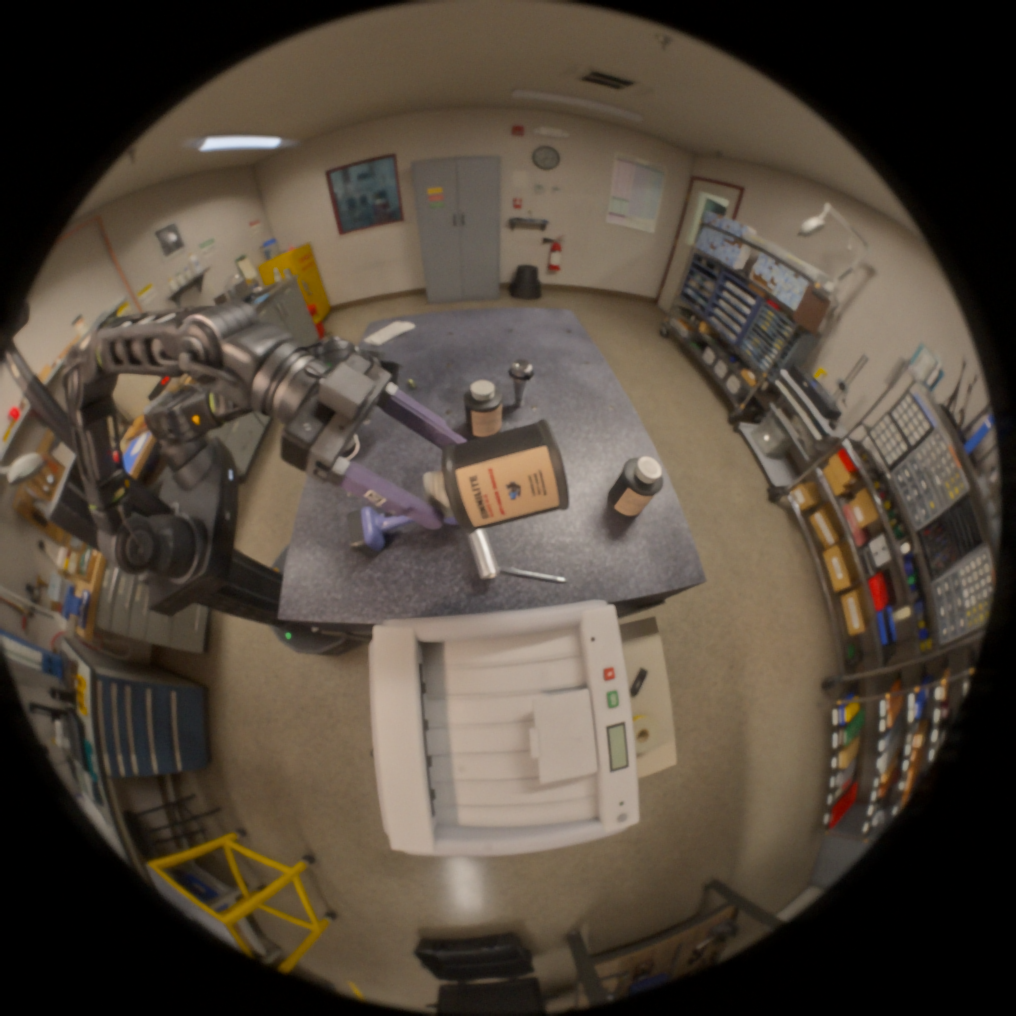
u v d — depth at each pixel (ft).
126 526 0.736
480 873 2.054
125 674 1.542
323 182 5.100
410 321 3.354
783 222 2.755
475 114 3.732
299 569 1.692
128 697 1.293
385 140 4.234
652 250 8.528
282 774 2.681
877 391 2.307
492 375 2.653
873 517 2.423
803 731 2.487
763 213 3.202
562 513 1.904
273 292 5.243
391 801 0.747
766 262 3.388
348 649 3.674
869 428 2.429
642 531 1.831
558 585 1.664
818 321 2.798
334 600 1.602
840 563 3.283
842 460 3.103
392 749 0.874
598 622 1.144
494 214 6.794
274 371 0.538
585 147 4.813
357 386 0.632
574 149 4.959
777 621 3.845
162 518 1.103
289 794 2.498
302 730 3.174
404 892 1.701
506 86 2.069
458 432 2.267
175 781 1.756
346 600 1.605
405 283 9.949
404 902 1.550
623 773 0.800
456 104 3.183
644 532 1.827
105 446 0.543
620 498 1.787
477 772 0.935
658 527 1.844
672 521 1.866
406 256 8.851
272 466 5.787
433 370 2.713
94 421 0.429
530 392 2.521
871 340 1.994
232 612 2.372
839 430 3.375
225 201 3.159
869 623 2.413
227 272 4.874
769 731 2.756
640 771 1.338
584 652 1.105
